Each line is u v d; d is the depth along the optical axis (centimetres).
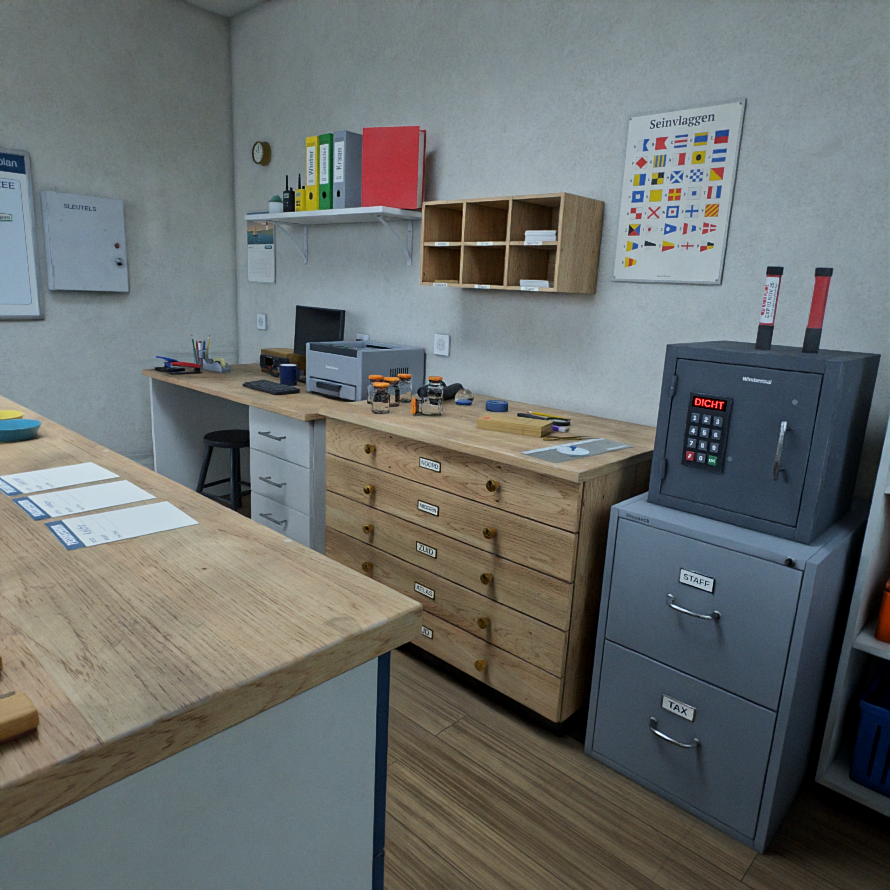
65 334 326.8
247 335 386.8
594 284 227.7
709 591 151.3
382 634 61.8
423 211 246.6
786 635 141.2
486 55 246.9
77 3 304.1
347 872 66.3
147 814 48.5
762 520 151.3
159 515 85.3
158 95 336.6
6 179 296.1
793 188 183.9
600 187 223.1
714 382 154.5
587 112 222.5
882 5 164.9
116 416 352.0
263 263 364.0
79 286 319.3
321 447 255.6
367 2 284.6
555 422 214.8
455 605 201.3
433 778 170.4
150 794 48.4
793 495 146.1
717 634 151.7
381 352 269.8
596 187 224.1
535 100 235.4
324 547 266.4
